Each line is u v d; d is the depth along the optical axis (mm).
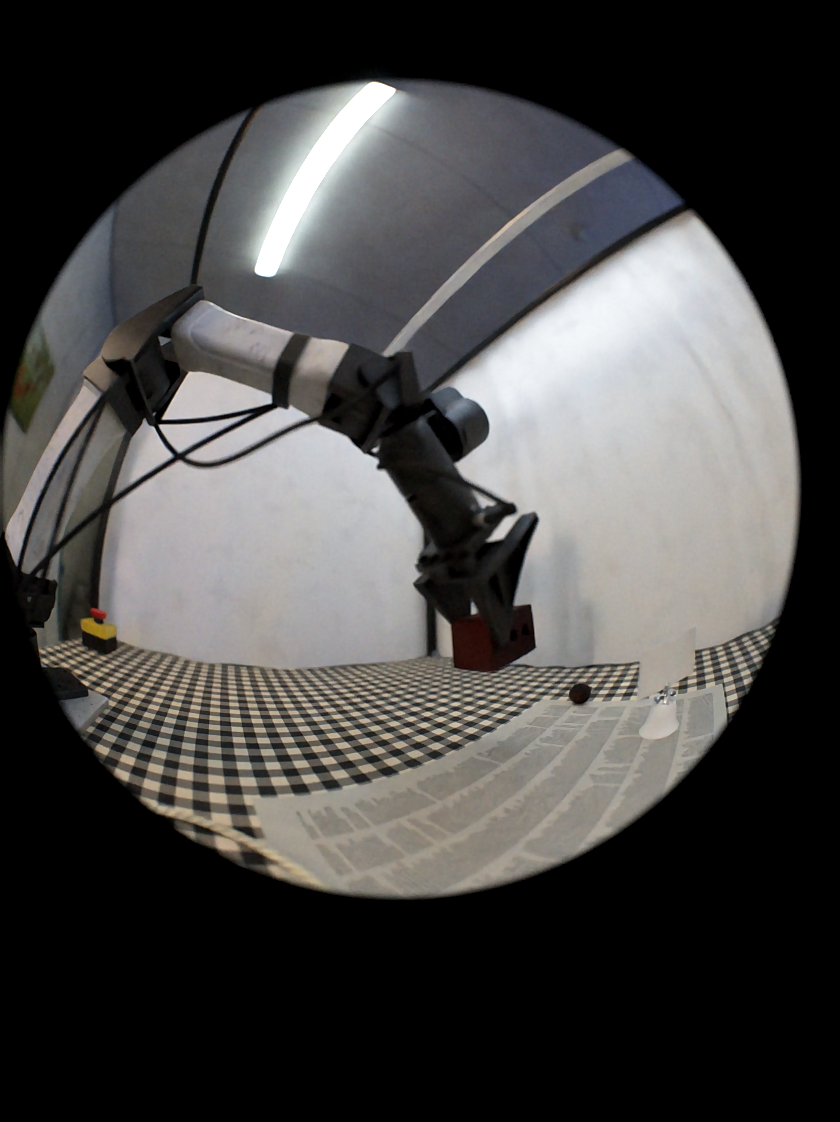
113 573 380
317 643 626
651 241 297
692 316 264
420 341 2085
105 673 172
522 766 156
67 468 105
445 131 533
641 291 378
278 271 1384
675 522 333
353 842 72
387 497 902
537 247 1197
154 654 364
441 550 241
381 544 835
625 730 143
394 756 210
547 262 1286
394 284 1588
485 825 84
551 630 509
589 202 743
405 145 644
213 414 651
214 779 103
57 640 531
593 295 505
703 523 272
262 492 680
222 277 1303
